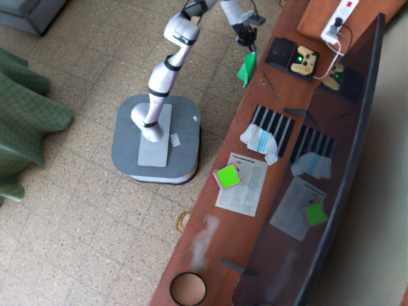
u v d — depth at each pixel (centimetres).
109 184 167.6
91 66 187.0
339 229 86.8
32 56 189.1
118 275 154.5
